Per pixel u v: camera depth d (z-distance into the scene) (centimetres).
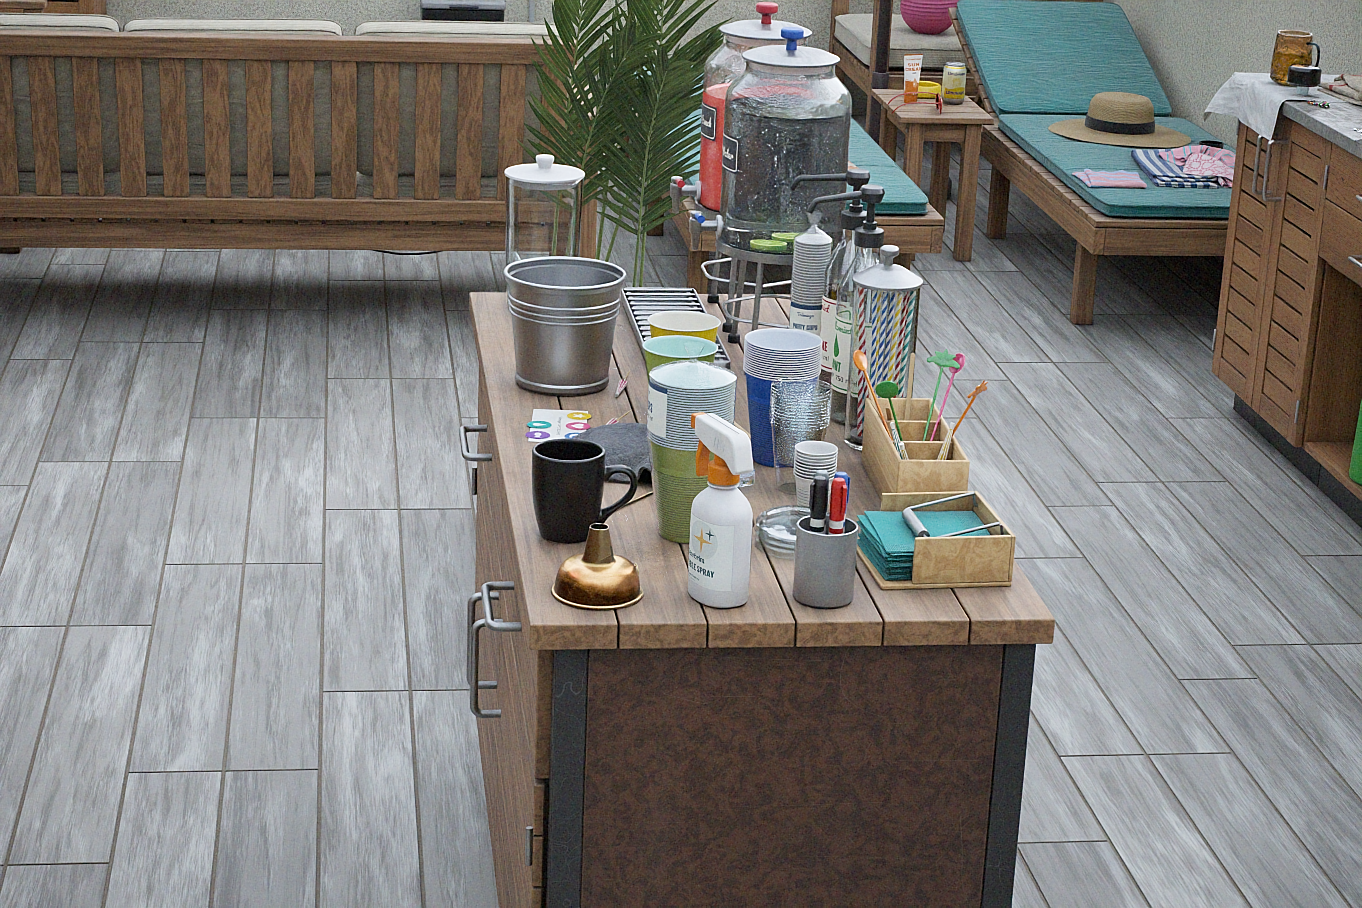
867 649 274.7
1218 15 743.4
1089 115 724.6
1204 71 755.8
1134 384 621.3
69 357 606.4
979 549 280.6
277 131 613.2
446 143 620.7
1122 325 672.5
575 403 340.0
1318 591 493.4
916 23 859.6
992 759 281.0
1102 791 405.7
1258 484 553.1
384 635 454.0
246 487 524.9
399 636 453.8
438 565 487.5
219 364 606.0
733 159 350.1
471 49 602.7
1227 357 591.7
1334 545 518.4
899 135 901.3
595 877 279.5
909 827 282.4
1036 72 772.8
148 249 706.4
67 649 442.2
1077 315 670.2
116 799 388.8
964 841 283.9
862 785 280.0
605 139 473.8
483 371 353.2
